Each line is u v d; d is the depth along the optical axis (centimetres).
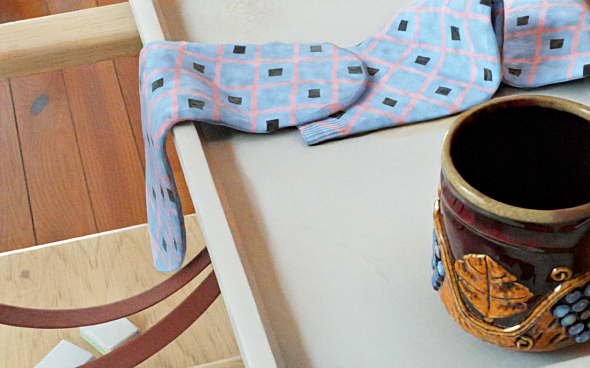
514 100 59.3
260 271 65.0
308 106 73.4
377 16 82.3
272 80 75.7
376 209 68.2
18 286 92.5
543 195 62.7
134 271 93.2
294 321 62.3
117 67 210.7
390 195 69.0
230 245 64.4
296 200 69.0
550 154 61.0
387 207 68.3
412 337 61.2
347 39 80.5
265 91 75.1
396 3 83.4
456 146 58.3
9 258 94.8
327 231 67.1
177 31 81.9
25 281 92.9
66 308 90.6
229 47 78.0
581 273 55.6
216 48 77.8
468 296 57.6
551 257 54.7
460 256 57.1
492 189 62.4
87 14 85.3
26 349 87.8
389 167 70.8
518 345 58.1
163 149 73.1
